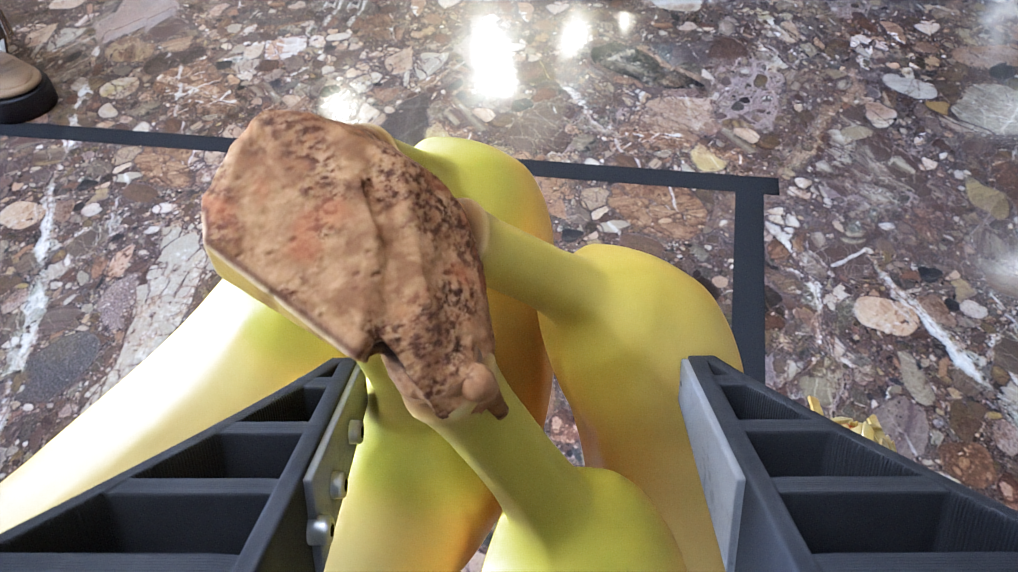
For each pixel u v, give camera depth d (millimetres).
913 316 422
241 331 143
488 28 661
